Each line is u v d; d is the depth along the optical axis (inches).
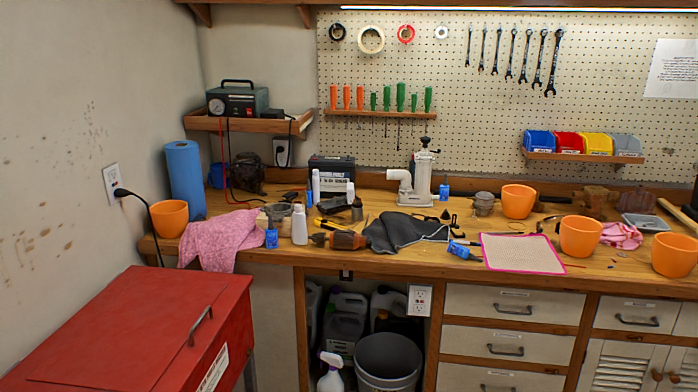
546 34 62.42
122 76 53.35
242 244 57.25
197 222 60.61
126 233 55.97
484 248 56.74
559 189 71.57
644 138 66.62
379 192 74.25
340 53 67.93
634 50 62.32
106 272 52.71
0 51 37.68
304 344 62.38
